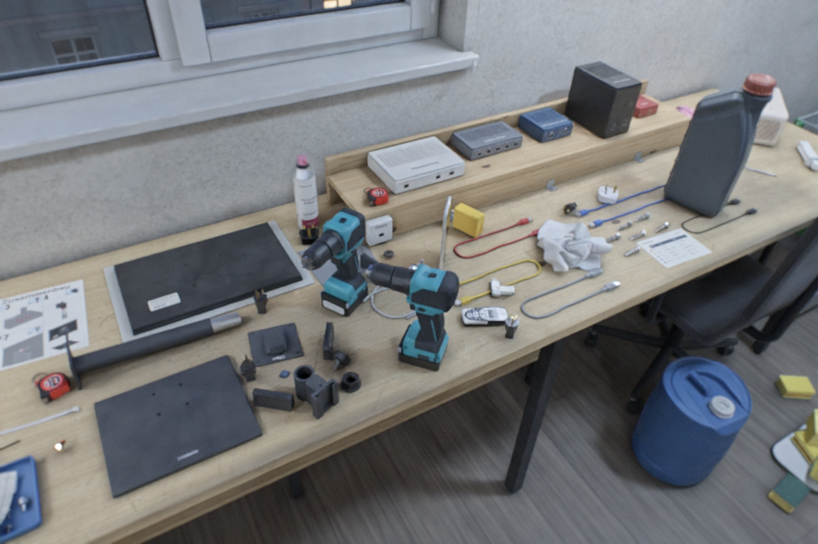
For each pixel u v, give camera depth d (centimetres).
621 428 201.8
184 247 135.6
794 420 206.8
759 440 200.1
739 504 182.3
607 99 161.2
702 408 170.2
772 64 232.5
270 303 125.6
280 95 132.5
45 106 123.7
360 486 182.4
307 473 185.0
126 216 134.7
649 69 196.8
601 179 168.2
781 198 163.9
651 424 180.7
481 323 121.8
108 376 109.6
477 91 165.1
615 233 148.9
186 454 96.9
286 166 148.2
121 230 136.1
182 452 97.2
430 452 192.2
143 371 110.7
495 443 195.6
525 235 146.9
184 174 135.8
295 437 101.2
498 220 151.3
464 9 148.9
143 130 121.8
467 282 132.9
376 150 150.6
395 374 112.3
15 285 127.0
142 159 128.8
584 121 171.2
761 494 185.1
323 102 142.9
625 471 189.5
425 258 138.8
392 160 146.9
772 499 183.4
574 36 171.2
